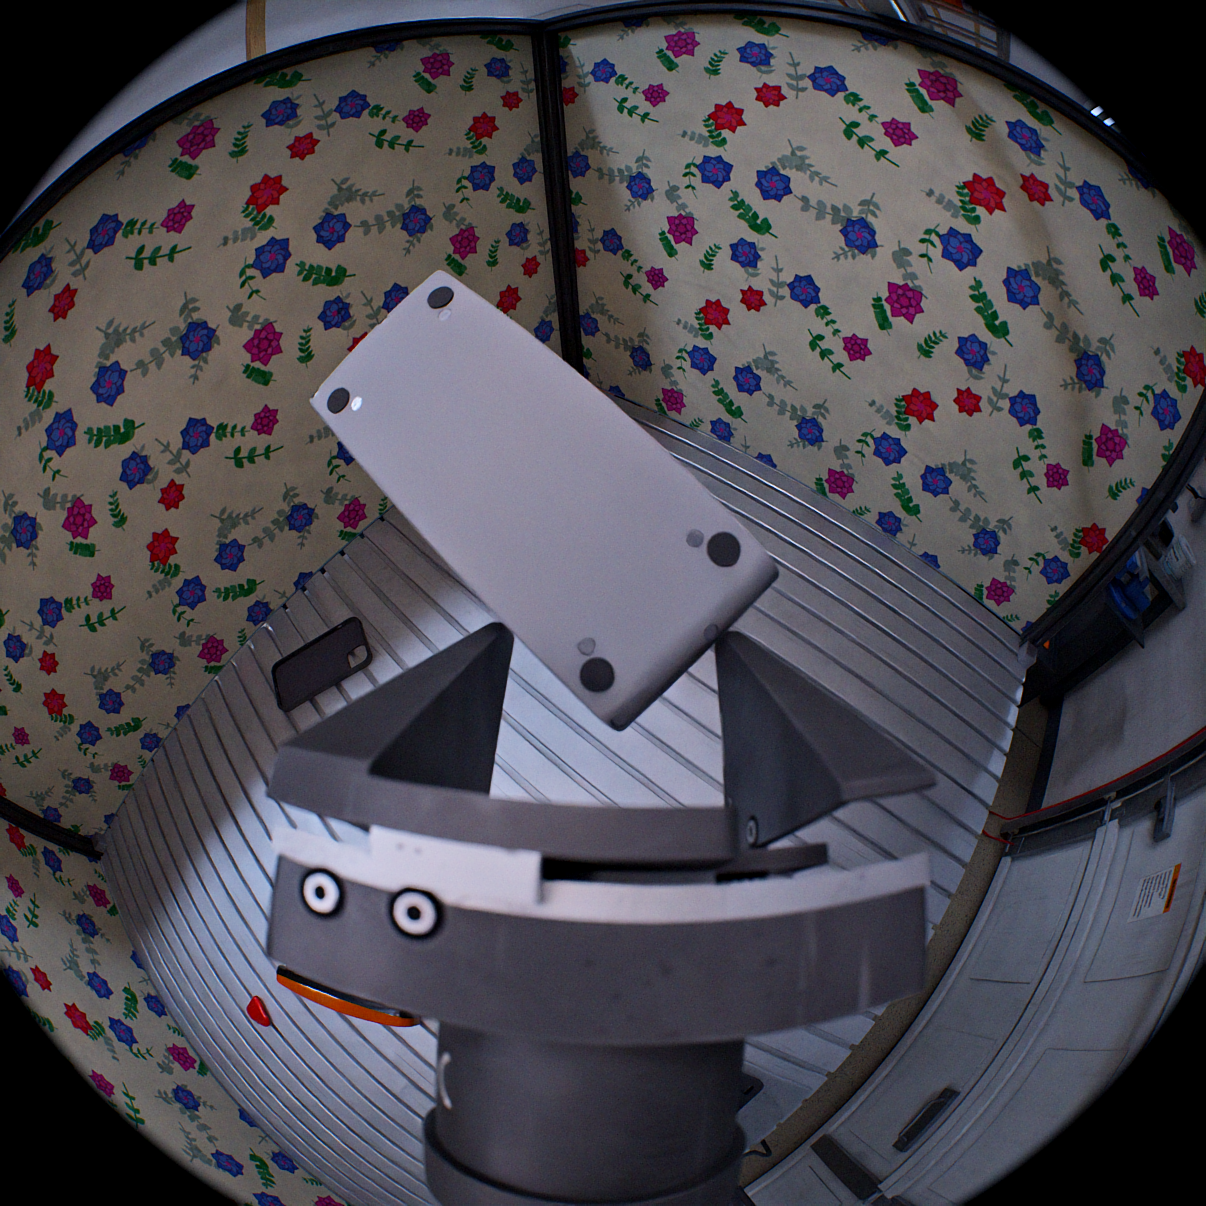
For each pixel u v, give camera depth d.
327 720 0.073
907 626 0.568
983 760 0.452
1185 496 0.536
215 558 0.489
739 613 0.139
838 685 0.531
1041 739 1.214
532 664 0.568
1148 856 0.318
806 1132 0.573
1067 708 1.130
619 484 0.135
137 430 0.303
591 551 0.136
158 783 0.462
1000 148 0.132
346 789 0.058
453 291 0.136
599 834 0.052
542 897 0.051
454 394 0.137
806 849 0.070
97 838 0.357
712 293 0.566
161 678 0.468
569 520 0.136
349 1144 0.184
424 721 0.083
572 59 0.309
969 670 0.523
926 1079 0.471
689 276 0.566
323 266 0.389
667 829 0.052
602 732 0.519
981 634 0.551
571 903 0.051
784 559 0.636
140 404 0.290
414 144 0.340
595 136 0.432
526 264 0.627
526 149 0.454
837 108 0.228
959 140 0.164
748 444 0.738
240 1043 0.250
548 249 0.635
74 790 0.320
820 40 0.144
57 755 0.287
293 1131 0.169
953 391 0.420
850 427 0.578
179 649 0.486
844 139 0.262
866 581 0.611
